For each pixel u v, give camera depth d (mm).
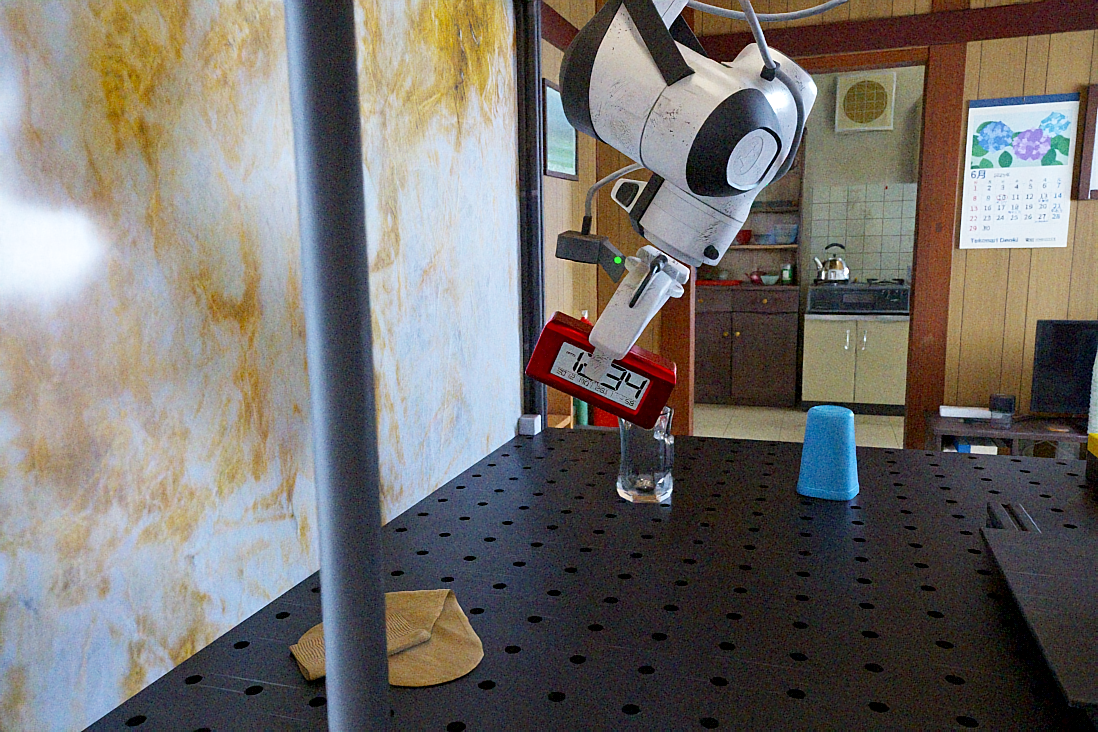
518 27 1223
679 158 637
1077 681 509
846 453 954
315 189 218
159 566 595
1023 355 3253
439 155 998
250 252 676
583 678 586
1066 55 3061
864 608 698
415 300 951
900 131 5256
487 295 1156
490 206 1155
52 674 517
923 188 3264
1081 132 3082
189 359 615
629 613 683
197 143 616
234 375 662
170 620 607
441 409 1027
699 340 5445
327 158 217
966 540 831
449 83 1018
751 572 760
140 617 581
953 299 3298
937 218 3264
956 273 3281
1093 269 3137
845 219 5430
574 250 783
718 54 3411
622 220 3664
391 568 784
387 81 876
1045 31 3051
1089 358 2969
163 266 588
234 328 660
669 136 635
